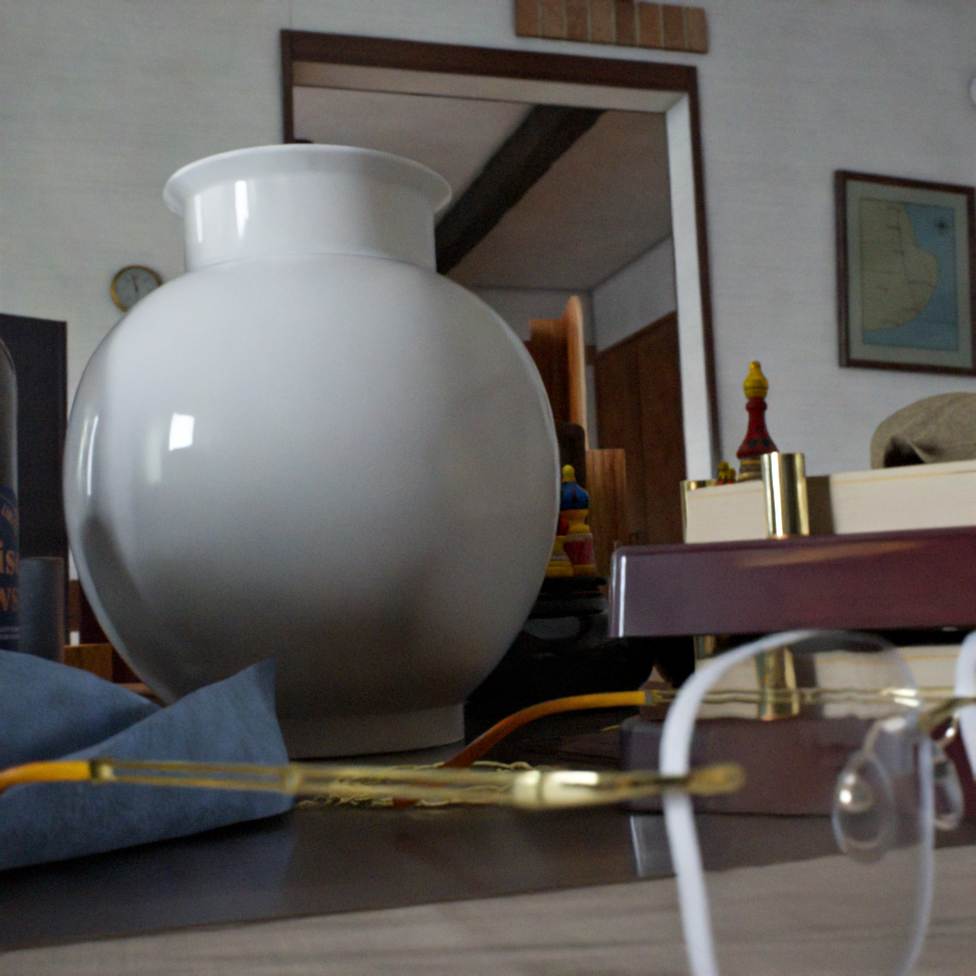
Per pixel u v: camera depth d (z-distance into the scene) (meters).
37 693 0.291
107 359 0.459
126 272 2.709
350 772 0.144
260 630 0.430
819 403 3.163
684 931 0.193
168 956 0.191
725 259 3.133
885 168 3.295
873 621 0.276
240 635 0.432
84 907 0.223
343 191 0.480
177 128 2.785
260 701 0.337
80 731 0.293
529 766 0.370
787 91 3.237
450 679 0.466
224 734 0.293
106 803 0.258
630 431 5.698
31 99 2.704
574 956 0.181
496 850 0.260
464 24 3.005
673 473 5.299
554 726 0.542
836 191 3.237
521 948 0.187
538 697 0.584
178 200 0.507
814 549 0.283
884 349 3.221
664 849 0.253
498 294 7.179
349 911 0.213
